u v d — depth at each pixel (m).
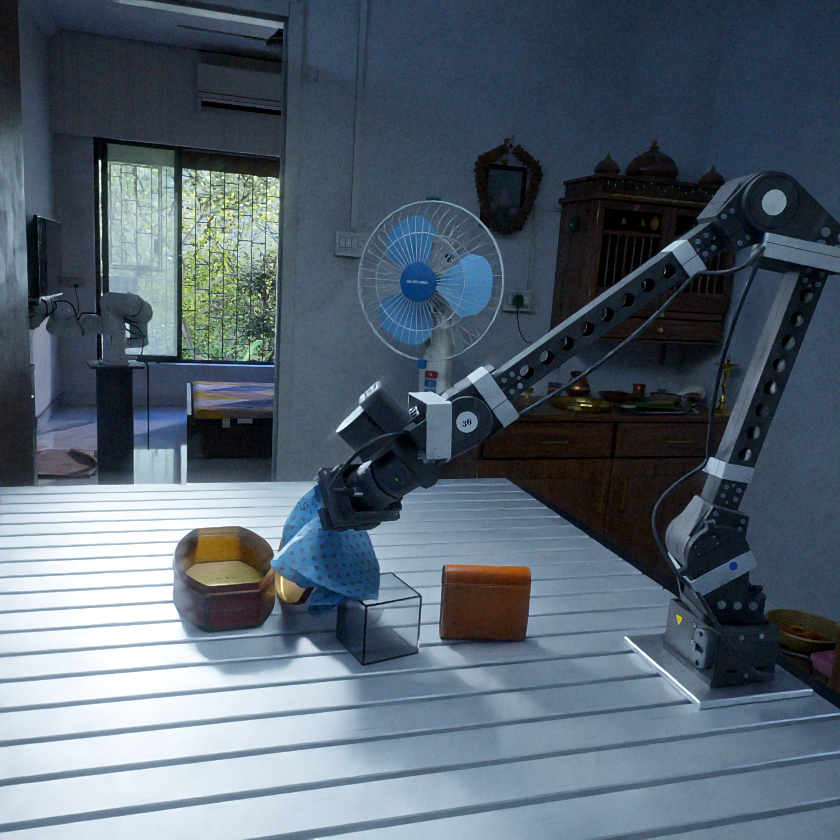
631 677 0.905
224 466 4.535
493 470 2.676
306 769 0.697
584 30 2.921
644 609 1.093
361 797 0.665
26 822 0.614
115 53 5.614
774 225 0.793
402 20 2.719
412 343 2.110
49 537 1.225
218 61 5.824
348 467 0.894
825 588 2.587
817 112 2.632
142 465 4.443
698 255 0.820
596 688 0.870
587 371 0.813
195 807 0.640
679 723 0.810
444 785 0.687
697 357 3.236
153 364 6.238
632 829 0.647
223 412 4.625
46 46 5.430
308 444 2.926
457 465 2.847
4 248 2.233
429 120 2.817
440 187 2.878
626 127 3.050
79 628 0.941
